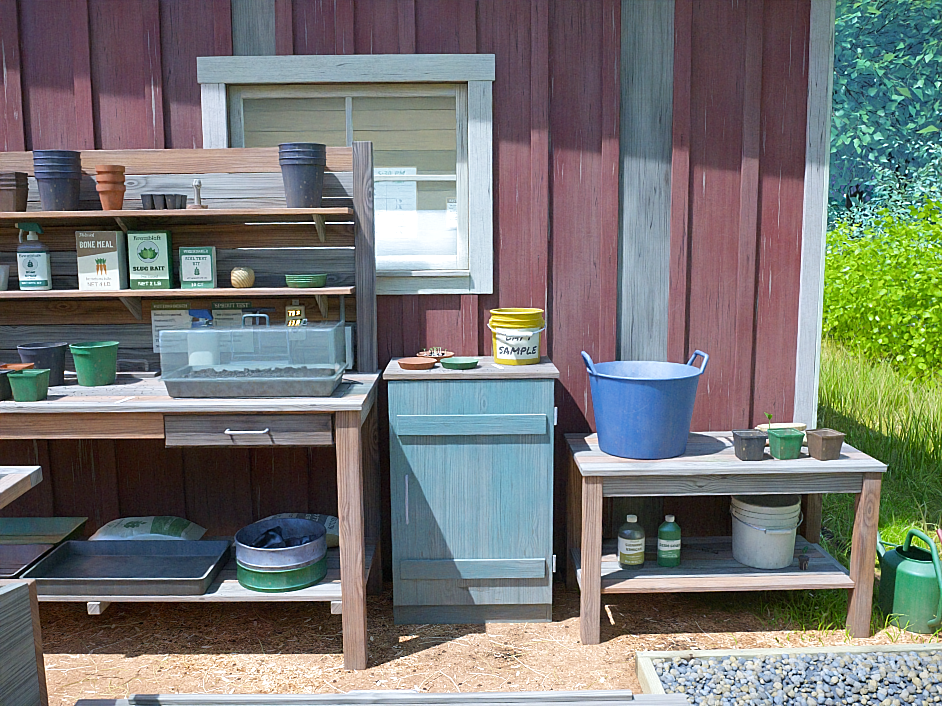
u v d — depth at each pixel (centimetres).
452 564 292.6
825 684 244.6
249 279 298.2
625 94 310.4
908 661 254.7
